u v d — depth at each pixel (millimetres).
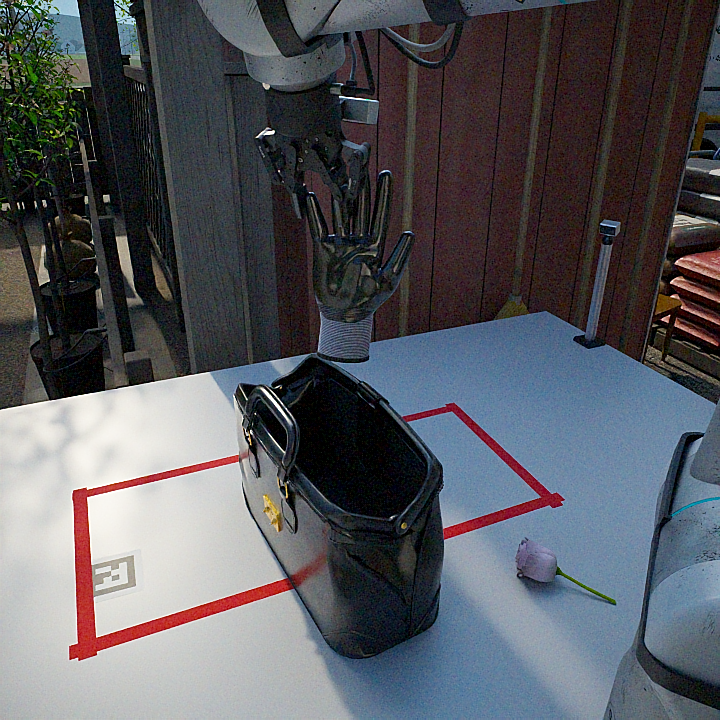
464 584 904
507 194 1913
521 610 862
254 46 415
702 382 3323
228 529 1005
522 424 1294
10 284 4648
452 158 1786
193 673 771
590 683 761
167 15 1272
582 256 2145
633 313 2371
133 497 1075
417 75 1569
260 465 881
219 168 1440
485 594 887
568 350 1616
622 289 2292
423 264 1894
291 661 788
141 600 873
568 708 732
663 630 357
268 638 818
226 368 1659
